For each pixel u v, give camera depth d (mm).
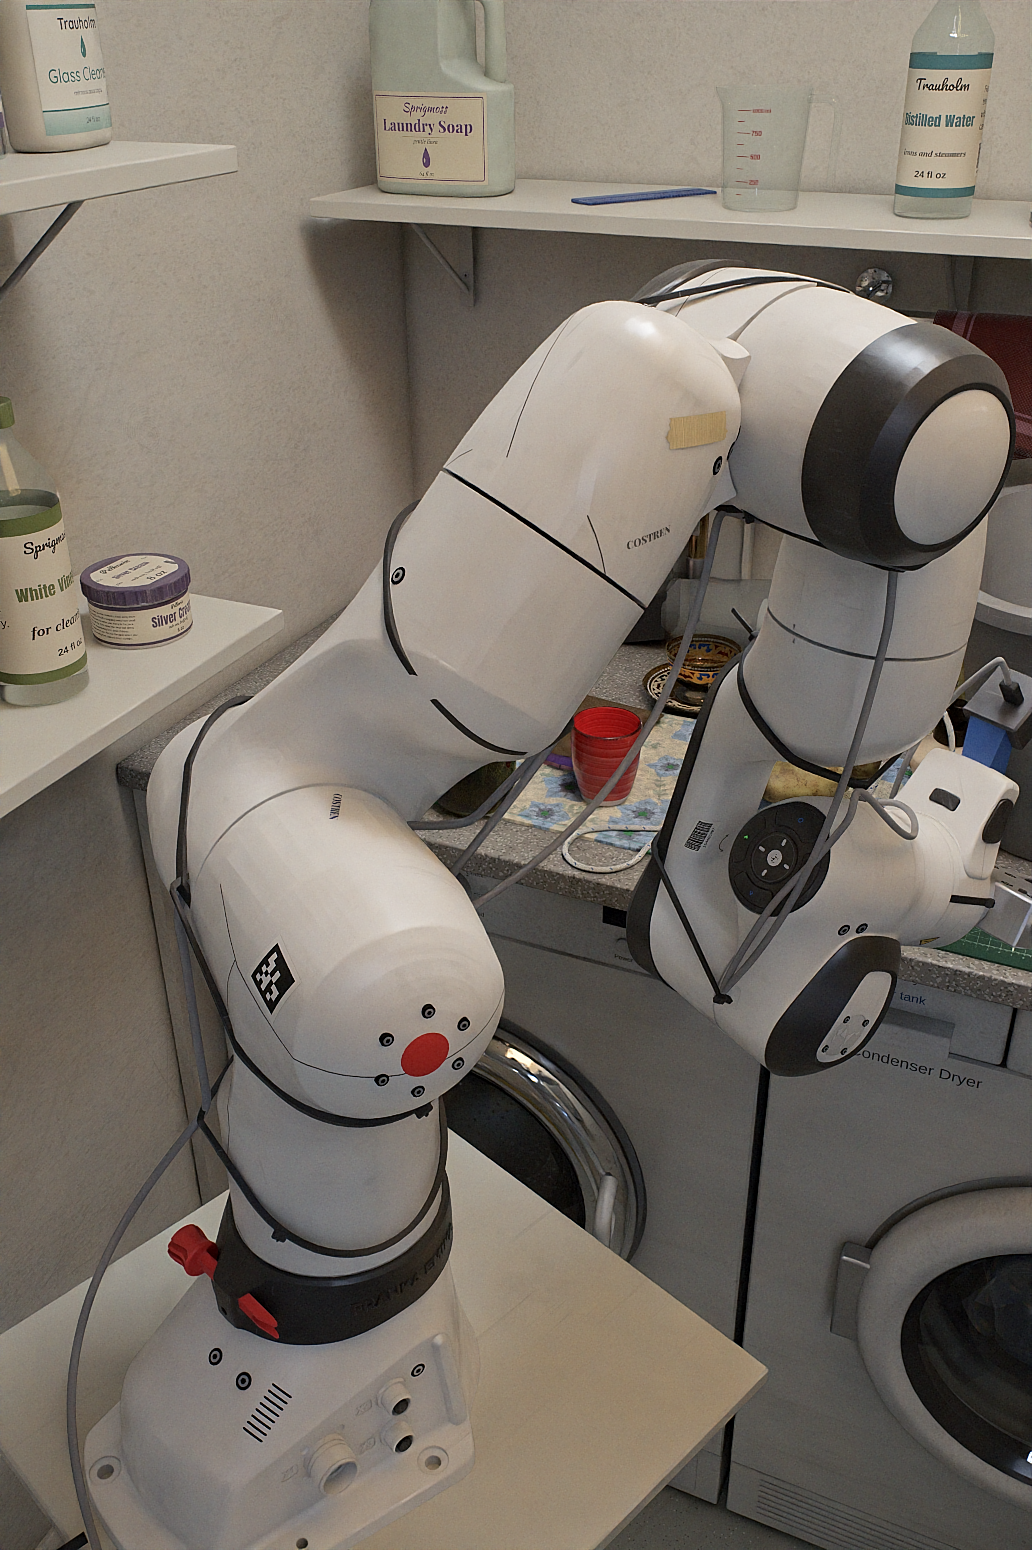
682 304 656
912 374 568
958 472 581
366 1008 529
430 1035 540
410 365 1933
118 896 1569
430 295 1873
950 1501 1605
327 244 1694
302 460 1737
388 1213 681
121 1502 725
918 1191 1417
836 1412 1617
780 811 831
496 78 1538
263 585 1713
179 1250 716
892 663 721
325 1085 543
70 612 1117
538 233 1772
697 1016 1435
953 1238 1367
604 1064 1520
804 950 827
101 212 1334
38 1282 1574
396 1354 713
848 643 720
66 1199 1591
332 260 1711
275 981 544
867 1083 1382
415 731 607
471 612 571
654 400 567
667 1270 1628
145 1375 722
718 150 1637
